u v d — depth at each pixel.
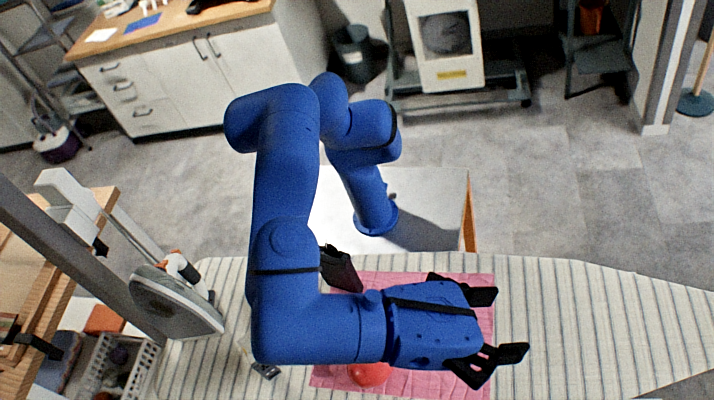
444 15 2.204
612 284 0.846
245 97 0.692
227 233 2.420
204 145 2.937
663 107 1.923
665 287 0.810
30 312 1.192
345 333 0.472
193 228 2.512
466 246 1.563
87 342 1.999
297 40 2.467
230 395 0.926
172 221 2.592
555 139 2.207
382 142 0.966
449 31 2.203
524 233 1.951
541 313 0.855
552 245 1.879
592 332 0.804
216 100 2.689
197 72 2.540
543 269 0.908
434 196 1.286
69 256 0.857
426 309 0.510
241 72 2.503
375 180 1.145
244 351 0.873
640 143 2.051
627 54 2.076
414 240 1.217
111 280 0.959
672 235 1.742
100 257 2.581
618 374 0.746
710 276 1.599
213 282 1.117
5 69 3.259
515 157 2.209
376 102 0.950
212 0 2.359
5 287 1.322
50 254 0.834
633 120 2.142
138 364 1.739
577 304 0.844
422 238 1.214
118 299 0.973
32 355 1.127
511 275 0.921
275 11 2.215
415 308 0.516
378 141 0.961
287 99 0.657
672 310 0.781
